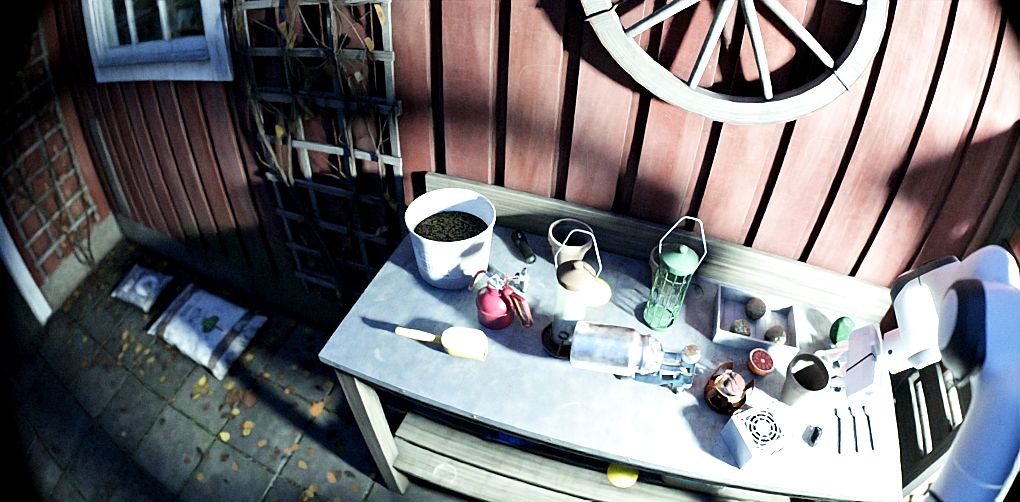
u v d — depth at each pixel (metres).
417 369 1.037
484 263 1.222
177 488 1.448
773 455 0.887
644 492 1.398
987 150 0.756
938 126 0.801
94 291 2.166
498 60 1.138
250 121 1.496
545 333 1.122
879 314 1.148
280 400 1.846
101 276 2.266
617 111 1.108
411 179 1.438
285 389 1.888
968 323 0.338
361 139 1.400
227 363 1.886
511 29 1.058
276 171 1.638
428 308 1.169
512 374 1.041
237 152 1.627
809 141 0.979
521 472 1.448
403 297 1.191
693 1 0.839
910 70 0.763
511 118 1.211
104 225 2.365
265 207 1.760
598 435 0.936
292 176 1.597
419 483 1.646
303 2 1.107
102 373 1.767
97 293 2.156
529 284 1.244
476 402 0.984
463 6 1.051
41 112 1.594
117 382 1.751
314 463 1.655
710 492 1.384
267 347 2.043
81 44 1.534
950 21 0.650
